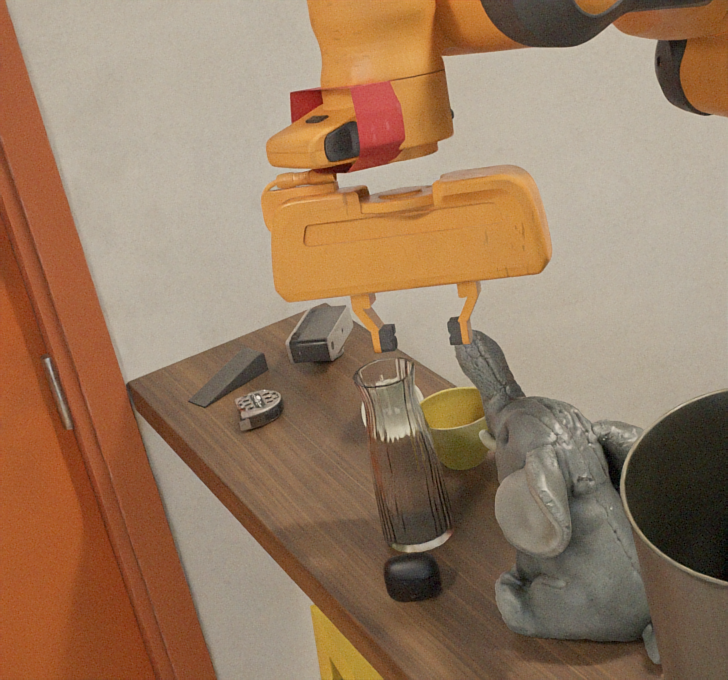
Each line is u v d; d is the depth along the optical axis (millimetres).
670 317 2383
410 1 941
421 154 974
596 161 2250
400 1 937
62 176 1991
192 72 2034
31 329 2081
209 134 2072
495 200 975
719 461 1133
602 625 1302
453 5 973
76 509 2186
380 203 980
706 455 1129
